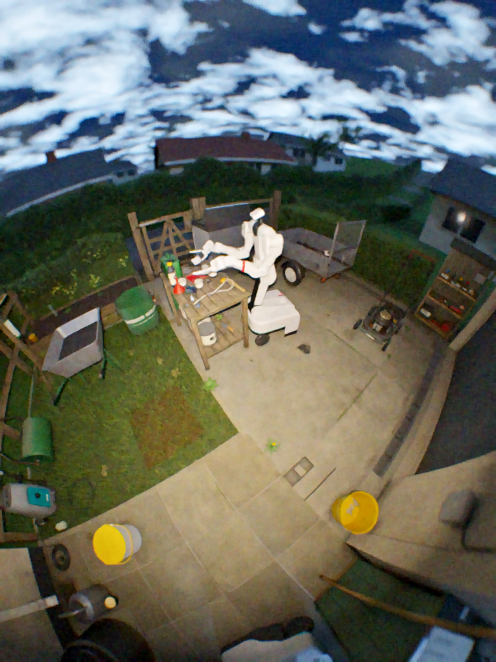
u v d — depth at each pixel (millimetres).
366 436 1460
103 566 602
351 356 2114
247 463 1333
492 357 1121
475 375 1274
